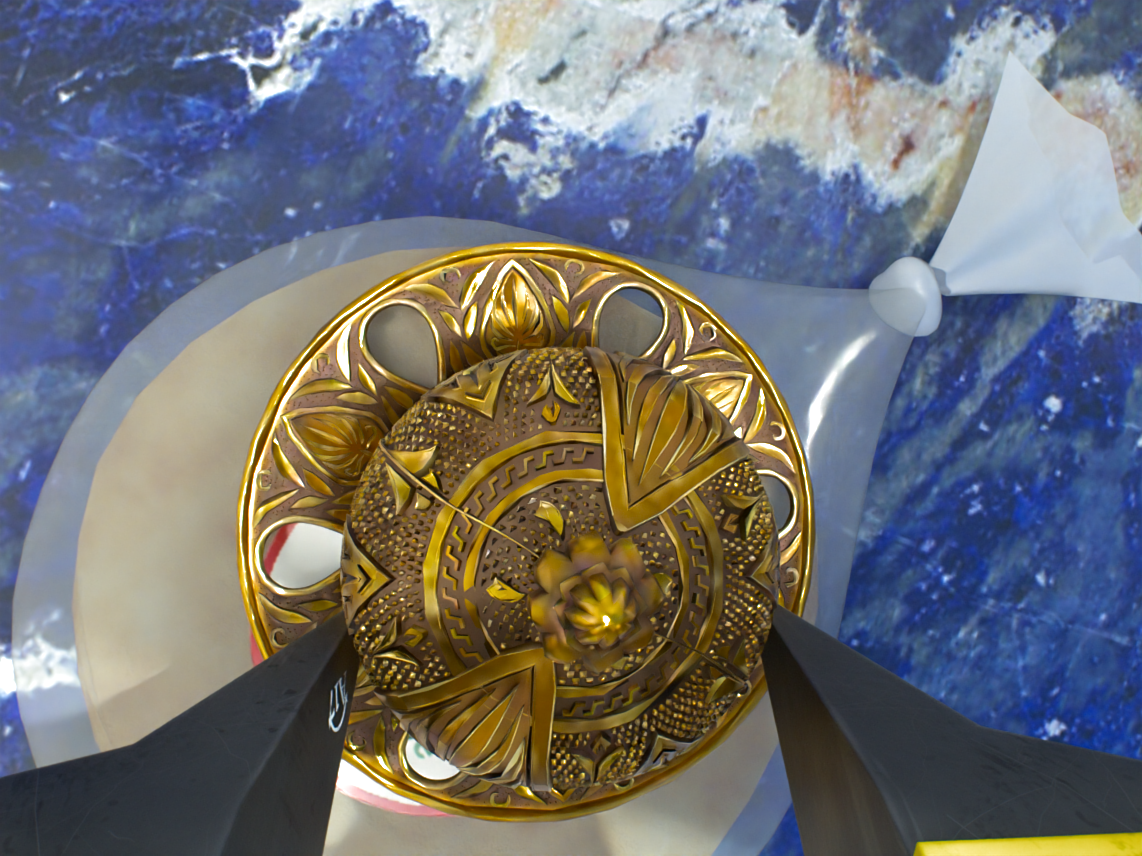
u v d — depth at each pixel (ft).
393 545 0.355
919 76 0.821
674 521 0.353
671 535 0.349
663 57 0.789
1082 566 0.831
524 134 0.770
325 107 0.748
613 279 0.596
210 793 0.282
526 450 0.350
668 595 0.344
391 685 0.361
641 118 0.785
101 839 0.262
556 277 0.591
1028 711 0.820
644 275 0.595
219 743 0.313
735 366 0.606
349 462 0.581
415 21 0.760
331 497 0.578
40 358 0.713
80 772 0.294
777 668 0.415
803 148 0.804
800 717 0.375
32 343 0.712
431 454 0.355
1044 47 0.840
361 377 0.576
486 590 0.336
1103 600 0.833
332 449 0.575
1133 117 0.851
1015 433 0.825
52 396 0.713
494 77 0.768
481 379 0.372
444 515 0.346
